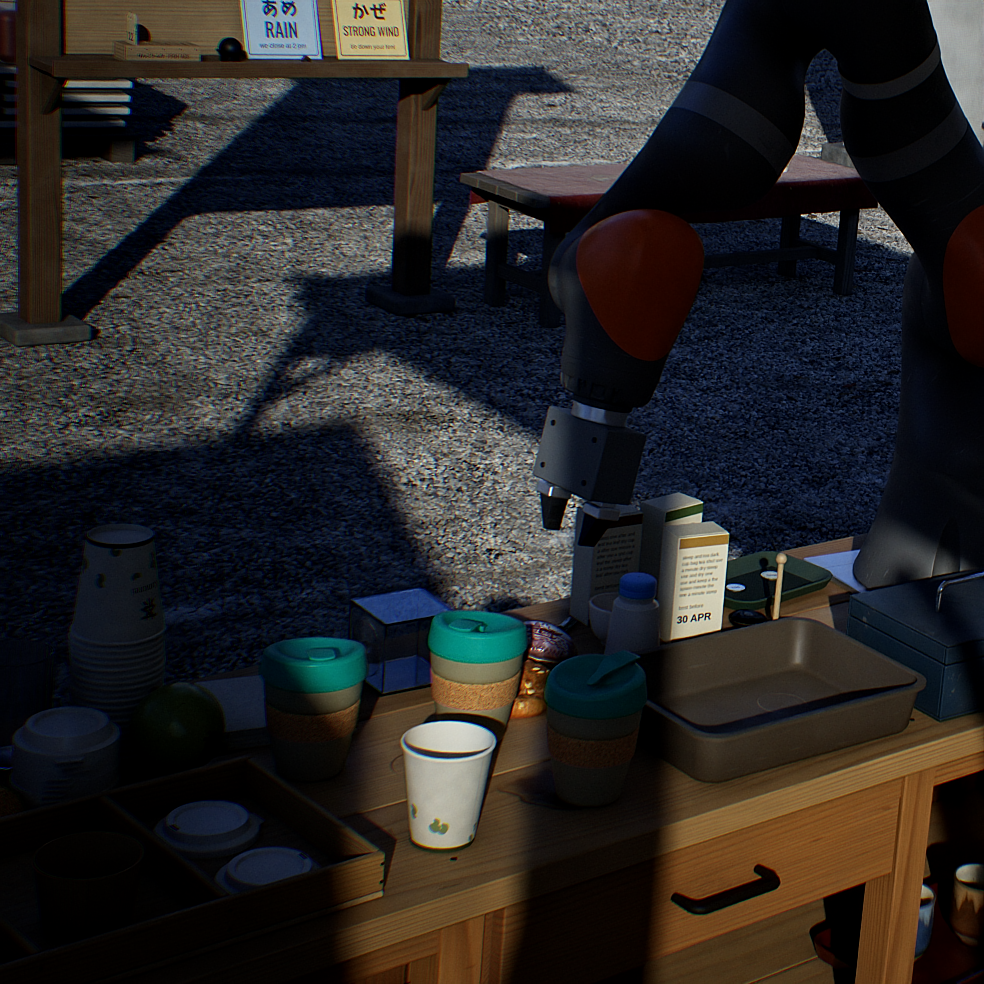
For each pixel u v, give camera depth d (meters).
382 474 5.624
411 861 1.944
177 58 6.389
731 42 2.374
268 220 8.263
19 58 6.290
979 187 2.500
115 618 2.042
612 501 2.324
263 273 7.502
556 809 2.061
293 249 7.873
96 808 1.926
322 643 2.096
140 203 8.344
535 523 5.383
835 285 8.053
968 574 2.525
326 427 5.942
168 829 1.918
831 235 9.088
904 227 2.518
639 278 2.277
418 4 6.954
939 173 2.480
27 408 5.865
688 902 2.085
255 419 5.968
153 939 1.740
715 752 2.123
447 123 10.713
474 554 5.129
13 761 1.968
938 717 2.335
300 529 5.191
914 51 2.391
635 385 2.316
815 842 2.219
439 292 7.275
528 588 4.964
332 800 2.039
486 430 6.049
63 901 1.748
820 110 12.357
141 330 6.665
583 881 2.015
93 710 2.013
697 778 2.140
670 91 12.458
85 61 6.170
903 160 2.468
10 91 8.728
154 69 6.295
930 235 2.501
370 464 5.686
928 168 2.475
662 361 2.336
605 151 10.399
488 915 1.977
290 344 6.679
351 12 6.833
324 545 5.104
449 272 7.777
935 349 2.635
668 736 2.159
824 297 7.994
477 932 1.966
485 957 1.987
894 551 2.638
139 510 5.207
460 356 6.750
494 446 5.939
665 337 2.318
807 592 2.643
